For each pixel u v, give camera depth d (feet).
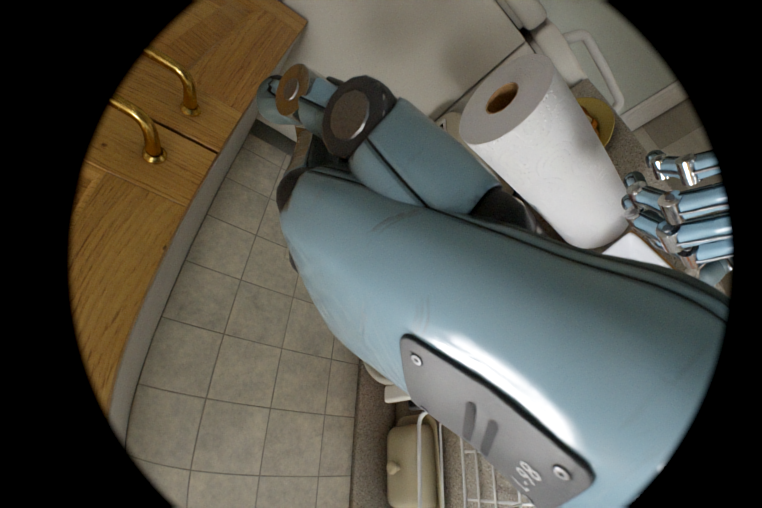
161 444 1.155
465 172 0.196
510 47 1.742
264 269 1.899
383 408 2.025
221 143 0.889
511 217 0.190
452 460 1.591
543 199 1.174
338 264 0.213
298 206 0.241
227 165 1.602
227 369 1.511
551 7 3.012
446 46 1.760
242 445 1.399
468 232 0.168
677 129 3.697
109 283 0.552
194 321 1.492
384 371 0.264
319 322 2.016
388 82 1.973
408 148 0.204
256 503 1.311
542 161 0.985
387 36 1.715
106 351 0.500
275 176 2.265
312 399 1.761
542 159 0.978
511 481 0.189
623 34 3.107
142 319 0.687
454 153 0.204
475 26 1.648
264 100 0.336
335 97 0.255
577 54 3.467
